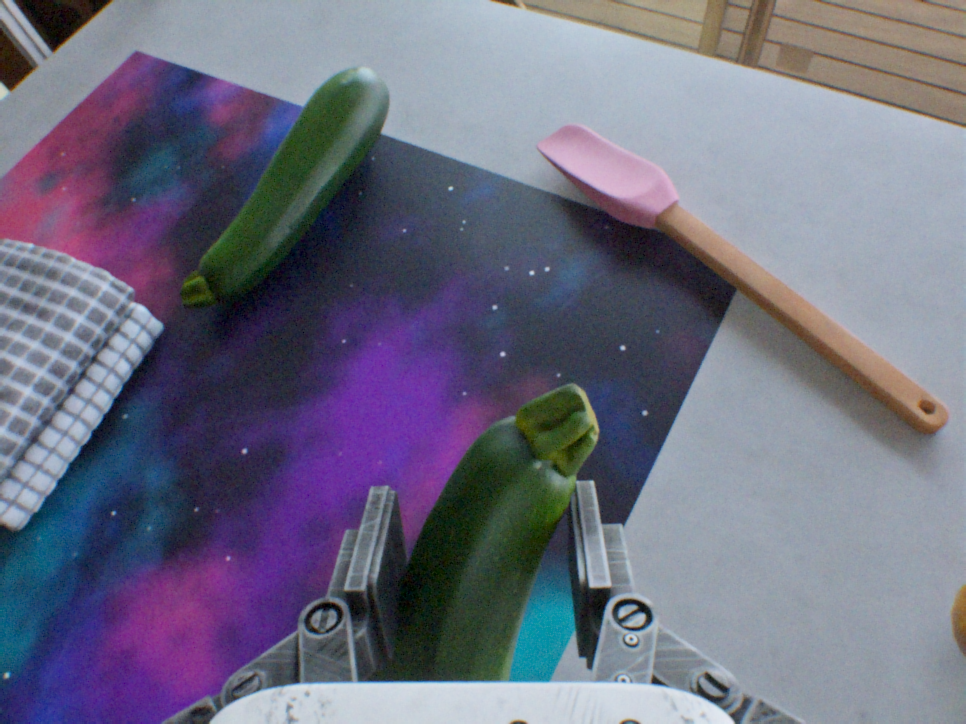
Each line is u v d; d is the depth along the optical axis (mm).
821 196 402
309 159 408
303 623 151
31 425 332
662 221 390
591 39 491
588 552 161
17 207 483
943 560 301
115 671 322
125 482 368
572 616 309
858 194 399
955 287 363
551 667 300
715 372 357
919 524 309
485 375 372
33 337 339
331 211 442
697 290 381
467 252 413
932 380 340
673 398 353
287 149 410
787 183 409
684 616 304
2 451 320
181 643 324
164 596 336
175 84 525
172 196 467
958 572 297
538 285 396
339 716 116
